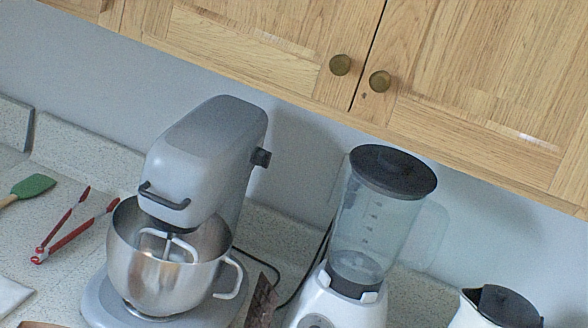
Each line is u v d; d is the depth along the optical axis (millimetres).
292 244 1739
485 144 1220
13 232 1621
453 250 1656
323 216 1718
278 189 1728
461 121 1219
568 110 1174
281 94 1313
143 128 1776
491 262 1641
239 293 1593
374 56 1224
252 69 1291
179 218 1340
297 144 1680
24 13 1767
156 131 1769
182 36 1307
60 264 1577
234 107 1513
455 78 1201
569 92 1163
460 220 1630
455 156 1240
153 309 1402
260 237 1757
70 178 1833
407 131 1249
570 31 1131
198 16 1287
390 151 1442
